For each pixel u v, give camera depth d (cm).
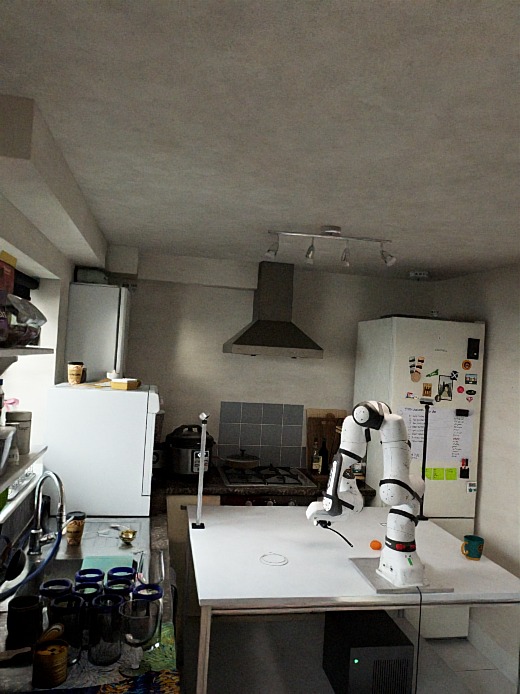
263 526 274.7
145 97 138.1
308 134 154.9
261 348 345.4
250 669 259.5
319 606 200.1
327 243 301.2
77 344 315.4
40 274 272.9
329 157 171.7
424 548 256.6
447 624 338.7
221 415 387.9
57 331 288.4
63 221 213.3
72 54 119.6
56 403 253.8
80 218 231.1
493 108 132.7
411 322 334.6
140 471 260.9
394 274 394.1
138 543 227.1
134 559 208.8
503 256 307.3
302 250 325.5
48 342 287.3
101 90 135.8
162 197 229.2
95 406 257.1
